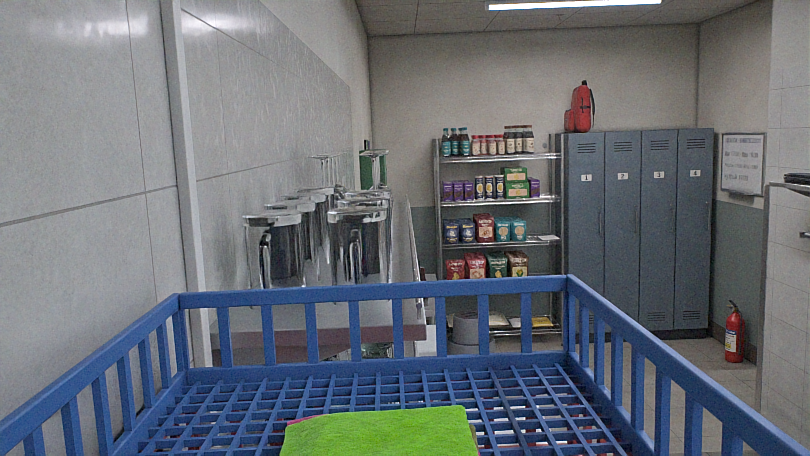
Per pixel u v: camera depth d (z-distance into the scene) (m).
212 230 0.826
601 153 5.235
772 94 3.350
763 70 4.591
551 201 5.297
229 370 0.638
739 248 5.022
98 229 0.518
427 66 5.562
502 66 5.568
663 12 4.947
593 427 3.967
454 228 5.363
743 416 0.322
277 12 1.348
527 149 5.268
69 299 0.469
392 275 1.037
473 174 5.706
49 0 0.458
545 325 5.493
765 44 4.553
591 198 5.290
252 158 1.065
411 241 1.215
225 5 0.935
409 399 0.586
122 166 0.567
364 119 4.546
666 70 5.587
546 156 5.689
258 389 0.610
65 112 0.474
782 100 3.265
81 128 0.497
